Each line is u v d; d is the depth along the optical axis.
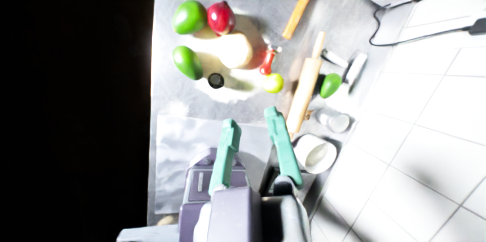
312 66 0.480
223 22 0.360
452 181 0.355
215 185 0.148
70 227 1.471
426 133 0.407
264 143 0.588
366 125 0.558
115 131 1.267
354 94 0.600
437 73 0.403
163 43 0.403
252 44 0.461
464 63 0.362
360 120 0.584
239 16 0.425
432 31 0.424
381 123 0.512
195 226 0.358
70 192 1.352
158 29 0.390
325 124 0.573
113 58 1.091
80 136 1.215
